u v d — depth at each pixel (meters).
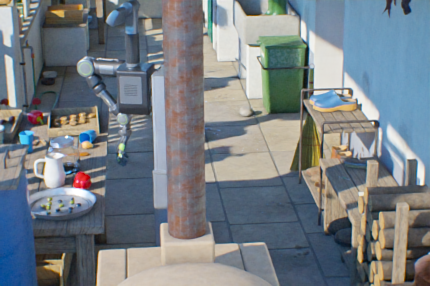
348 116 5.838
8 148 3.627
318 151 6.471
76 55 9.336
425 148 4.699
